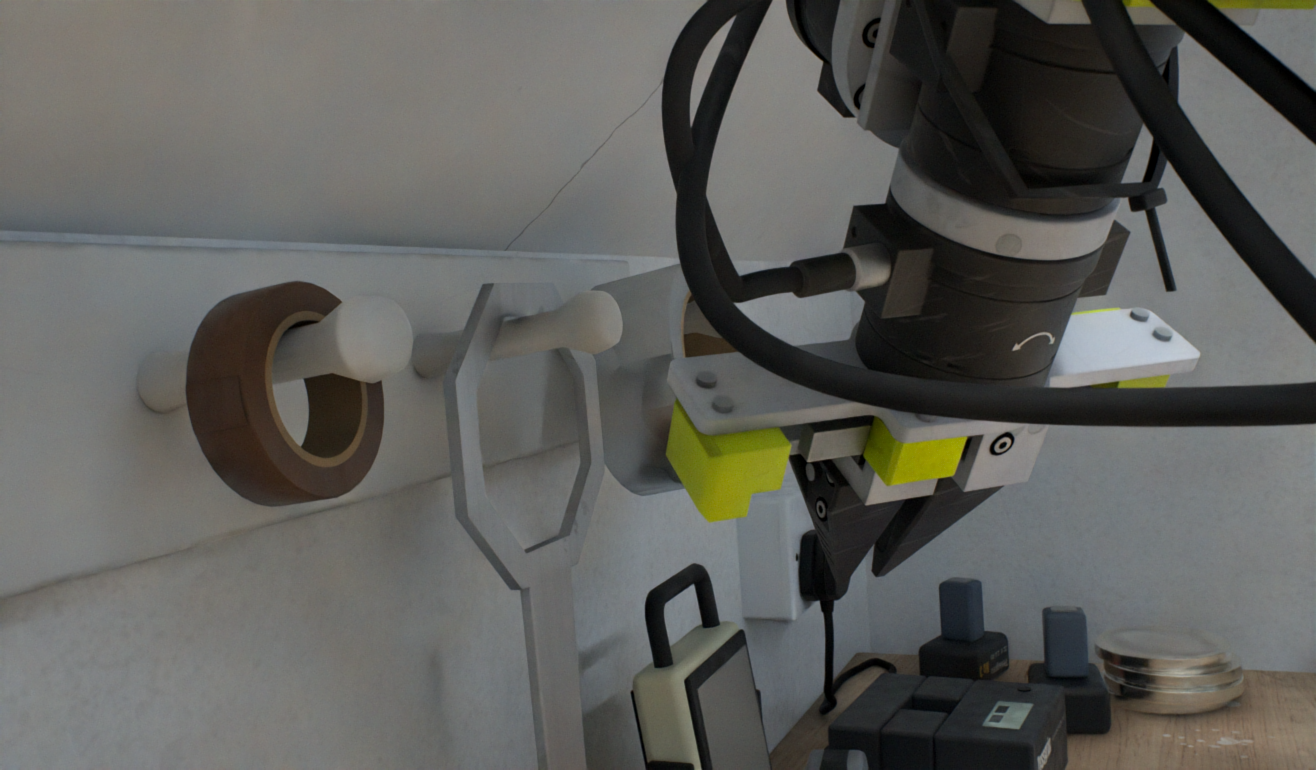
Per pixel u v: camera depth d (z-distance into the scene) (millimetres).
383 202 475
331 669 464
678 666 580
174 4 317
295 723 444
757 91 655
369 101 413
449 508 542
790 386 341
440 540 535
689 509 803
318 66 379
